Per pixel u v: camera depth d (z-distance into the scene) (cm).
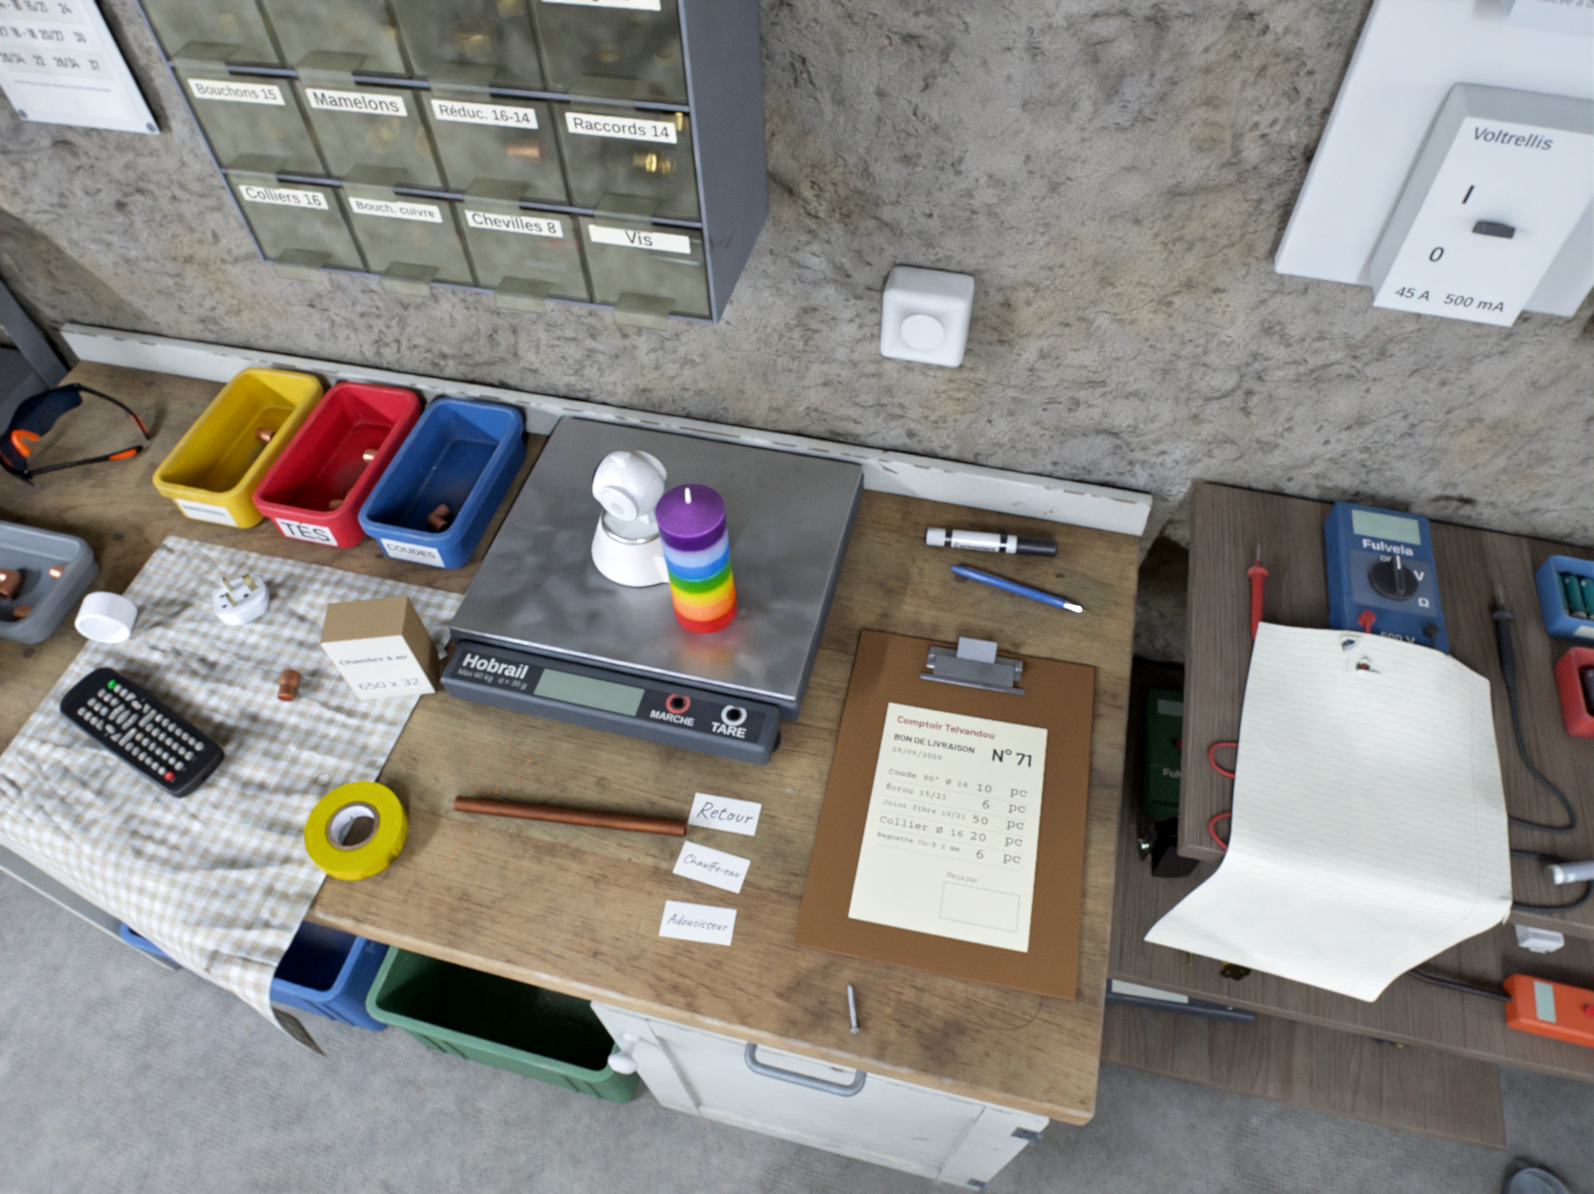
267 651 103.3
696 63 66.3
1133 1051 133.1
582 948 85.1
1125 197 82.7
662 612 99.3
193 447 114.6
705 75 68.4
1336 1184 146.1
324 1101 156.4
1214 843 80.8
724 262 80.7
